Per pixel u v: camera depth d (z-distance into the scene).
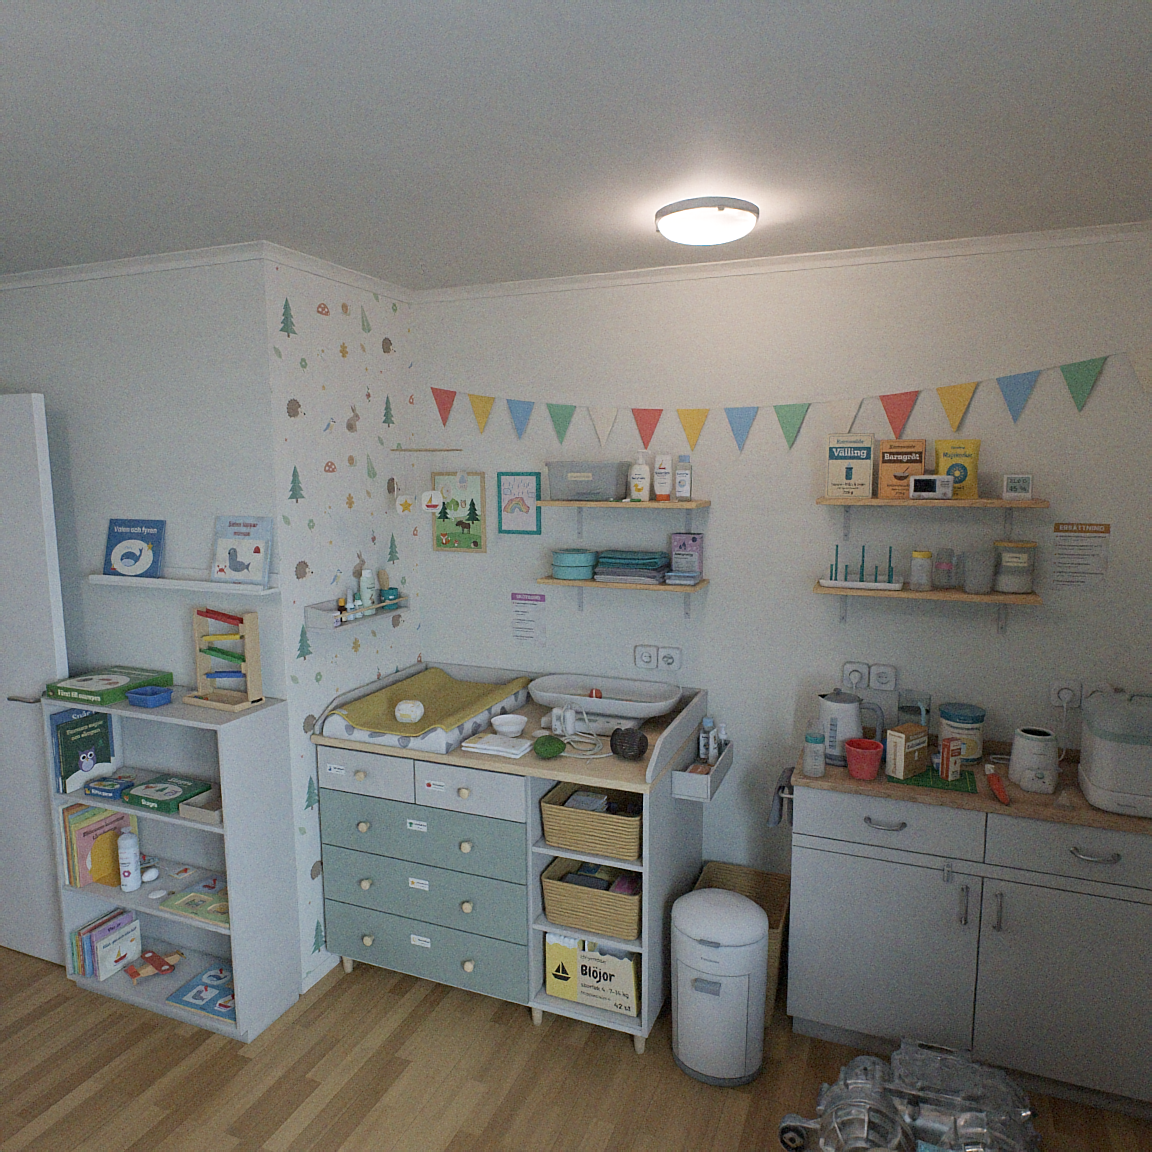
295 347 2.658
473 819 2.592
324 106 1.537
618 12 1.220
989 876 2.283
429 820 2.656
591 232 2.389
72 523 2.970
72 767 2.759
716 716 2.987
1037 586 2.546
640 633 3.057
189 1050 2.558
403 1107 2.328
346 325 2.890
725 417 2.841
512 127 1.637
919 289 2.566
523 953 2.584
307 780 2.807
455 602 3.340
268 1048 2.565
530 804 2.528
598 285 2.938
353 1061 2.508
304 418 2.712
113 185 1.967
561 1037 2.608
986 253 2.483
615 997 2.542
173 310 2.670
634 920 2.477
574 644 3.164
